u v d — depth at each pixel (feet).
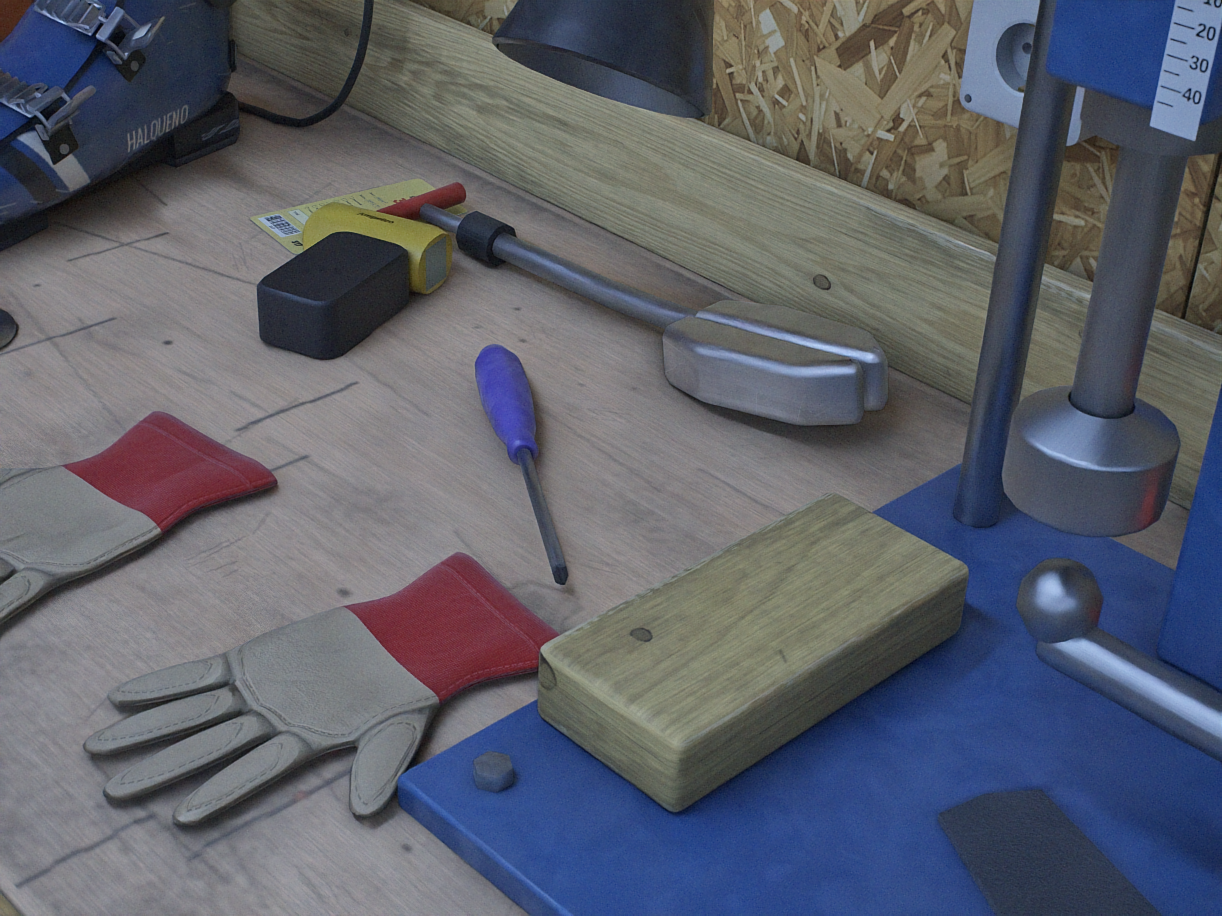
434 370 3.738
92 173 4.190
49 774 2.683
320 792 2.673
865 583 2.830
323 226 4.023
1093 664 2.307
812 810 2.598
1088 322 2.141
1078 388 2.178
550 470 3.436
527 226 4.338
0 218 4.027
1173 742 2.756
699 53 2.957
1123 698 2.287
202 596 3.061
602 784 2.625
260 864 2.547
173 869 2.532
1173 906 2.470
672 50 2.907
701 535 3.274
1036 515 2.203
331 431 3.521
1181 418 3.349
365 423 3.551
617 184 4.250
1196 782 2.682
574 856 2.501
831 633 2.719
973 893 2.474
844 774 2.664
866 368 3.473
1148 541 3.317
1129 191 2.032
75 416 3.529
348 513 3.287
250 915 2.467
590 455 3.486
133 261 4.097
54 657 2.910
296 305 3.703
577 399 3.663
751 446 3.538
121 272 4.049
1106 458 2.141
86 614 3.007
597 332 3.905
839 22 3.788
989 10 3.331
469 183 4.535
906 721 2.771
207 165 4.561
